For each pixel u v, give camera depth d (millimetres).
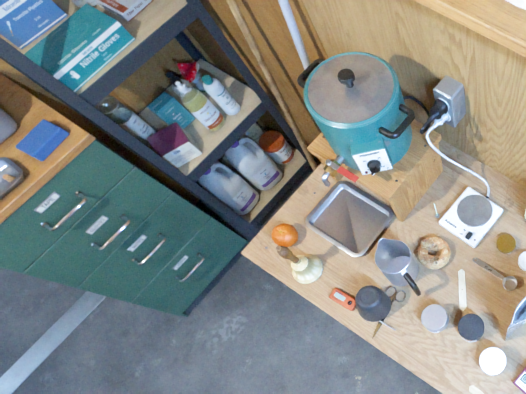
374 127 817
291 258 951
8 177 1107
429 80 970
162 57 1612
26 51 1187
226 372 1846
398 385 1835
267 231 1087
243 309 1936
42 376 1833
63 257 1297
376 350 1882
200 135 1609
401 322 1015
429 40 849
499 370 936
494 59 787
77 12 1149
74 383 1825
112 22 1139
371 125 807
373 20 900
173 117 1558
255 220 1985
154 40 1223
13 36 1160
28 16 1162
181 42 1636
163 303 1733
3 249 1150
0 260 1158
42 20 1190
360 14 909
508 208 1115
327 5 952
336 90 813
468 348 997
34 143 1129
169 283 1704
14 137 1170
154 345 1880
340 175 1127
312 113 806
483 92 891
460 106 952
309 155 1705
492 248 1078
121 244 1438
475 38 769
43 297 1945
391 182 961
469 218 1077
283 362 1862
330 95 810
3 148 1158
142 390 1819
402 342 1000
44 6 1178
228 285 1971
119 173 1307
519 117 892
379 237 1085
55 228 1199
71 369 1844
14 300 1939
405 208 1067
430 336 1005
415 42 881
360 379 1842
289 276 1049
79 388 1819
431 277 1052
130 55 1192
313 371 1851
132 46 1196
